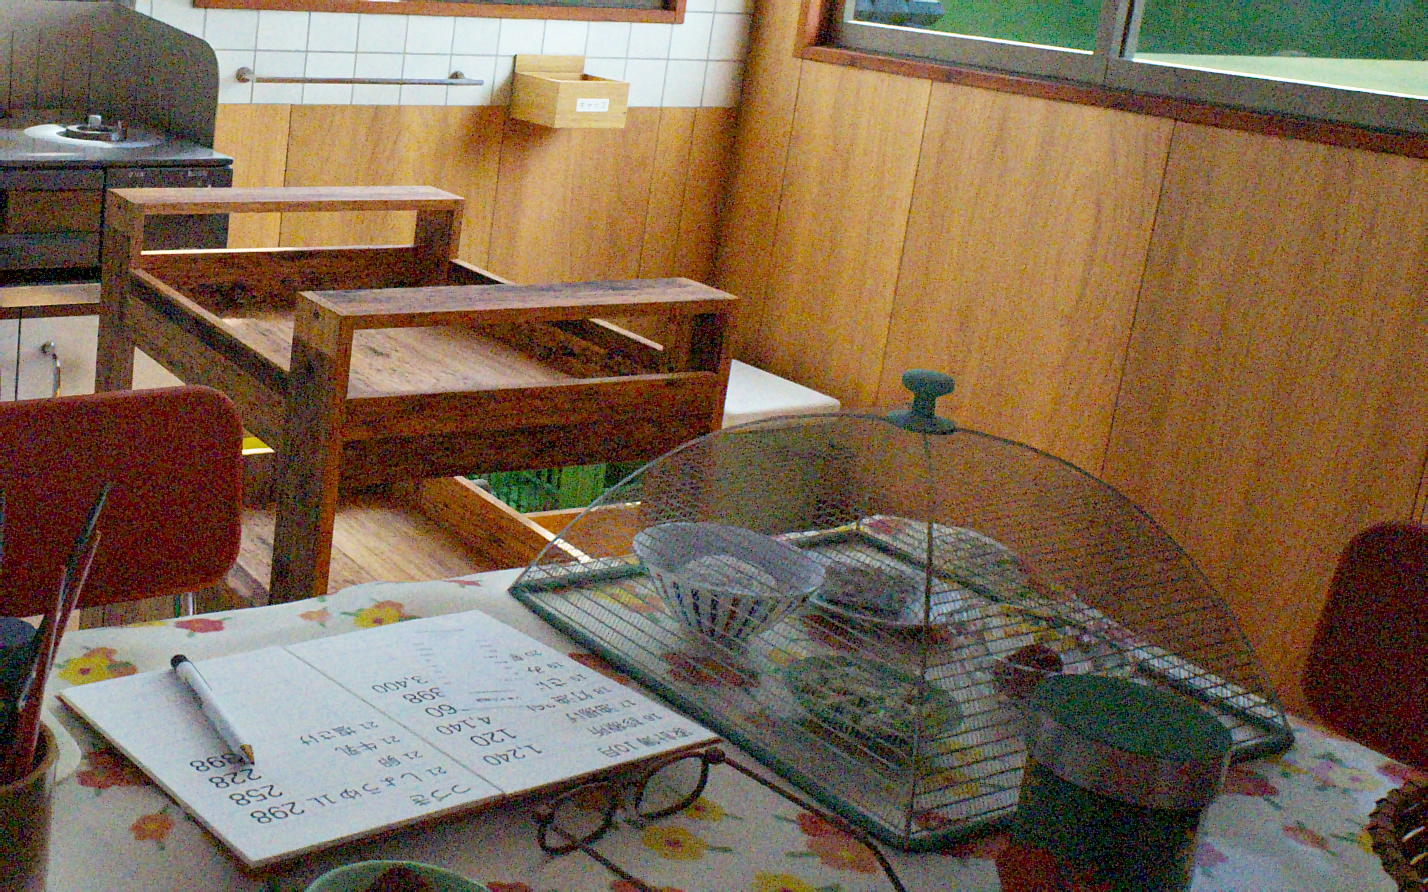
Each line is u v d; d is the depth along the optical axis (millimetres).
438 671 989
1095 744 746
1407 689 1124
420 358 1934
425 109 3067
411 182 3092
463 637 1042
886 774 935
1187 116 2525
